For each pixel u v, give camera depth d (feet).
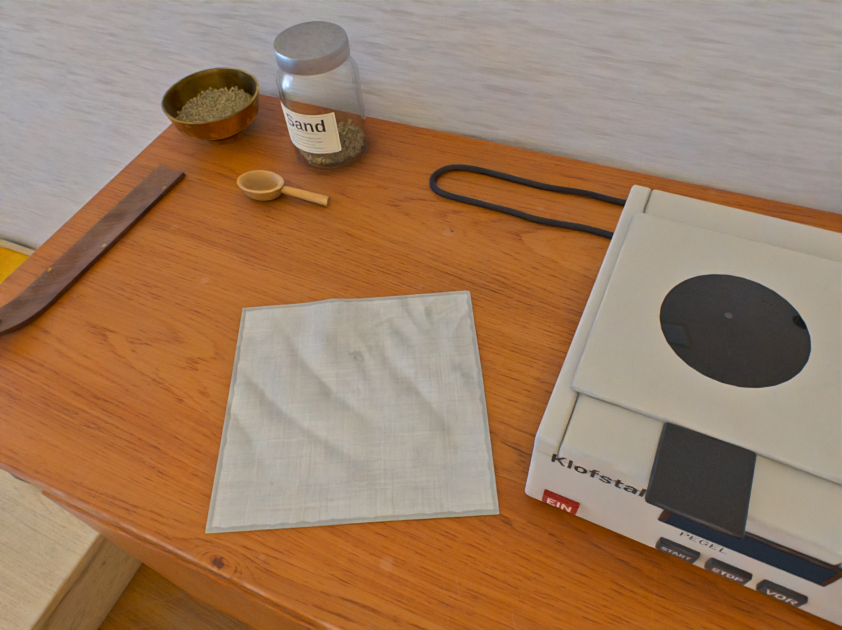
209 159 2.301
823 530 1.029
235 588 2.069
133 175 2.273
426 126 2.400
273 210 2.101
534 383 1.615
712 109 1.889
